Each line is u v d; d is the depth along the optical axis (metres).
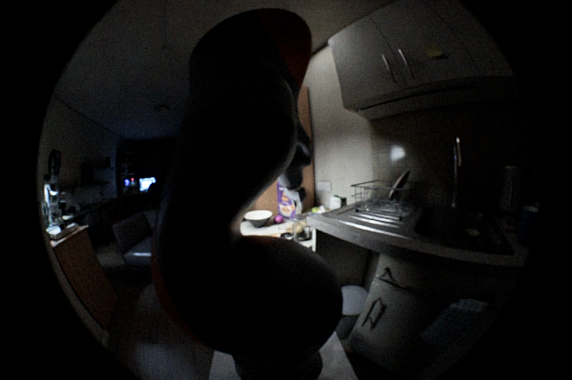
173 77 1.173
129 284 0.600
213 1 0.353
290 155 0.142
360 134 0.957
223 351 0.056
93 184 0.983
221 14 0.525
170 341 0.290
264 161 0.112
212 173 0.091
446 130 0.430
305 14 0.638
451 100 0.324
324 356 0.178
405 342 0.152
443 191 0.486
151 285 0.768
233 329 0.064
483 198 0.255
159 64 0.826
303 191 0.589
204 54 0.120
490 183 0.214
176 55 0.828
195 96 0.098
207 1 0.330
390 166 0.780
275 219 0.964
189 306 0.066
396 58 0.373
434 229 0.441
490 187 0.214
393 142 0.741
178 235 0.082
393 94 0.474
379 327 0.273
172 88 1.396
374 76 0.506
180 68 1.065
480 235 0.184
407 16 0.185
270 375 0.074
